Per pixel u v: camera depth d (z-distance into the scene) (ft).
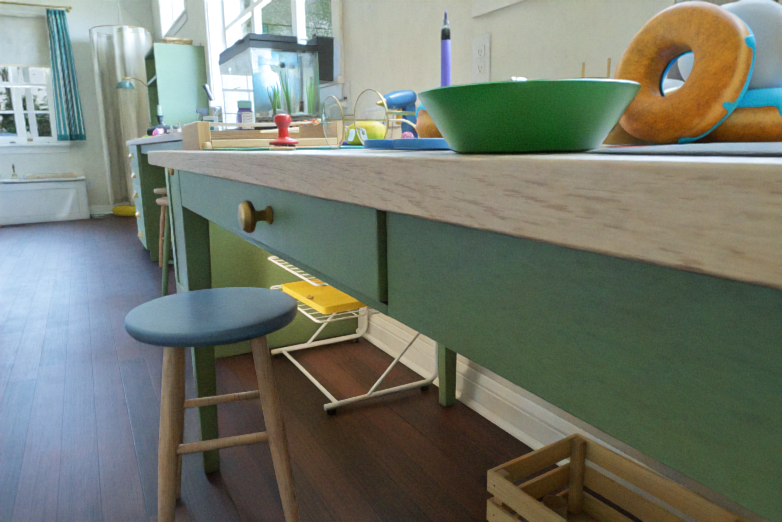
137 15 21.303
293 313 3.397
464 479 4.175
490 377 5.106
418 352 6.142
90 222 19.300
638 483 3.329
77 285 10.376
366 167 0.961
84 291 9.927
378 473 4.272
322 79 7.015
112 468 4.409
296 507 3.457
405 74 5.820
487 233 0.936
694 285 0.623
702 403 0.630
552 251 0.809
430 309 1.123
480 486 4.086
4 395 5.765
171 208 8.148
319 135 3.886
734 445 0.603
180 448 3.245
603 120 0.783
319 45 6.925
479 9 4.614
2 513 3.887
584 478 3.675
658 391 0.678
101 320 8.226
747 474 0.594
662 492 3.201
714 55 1.142
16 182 19.196
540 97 0.732
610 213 0.524
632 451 3.794
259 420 5.134
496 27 4.520
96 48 19.926
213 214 2.934
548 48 4.058
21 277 11.122
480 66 4.717
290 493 3.423
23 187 19.205
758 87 1.243
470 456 4.478
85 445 4.759
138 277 10.924
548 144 0.780
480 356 0.991
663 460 0.683
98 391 5.816
